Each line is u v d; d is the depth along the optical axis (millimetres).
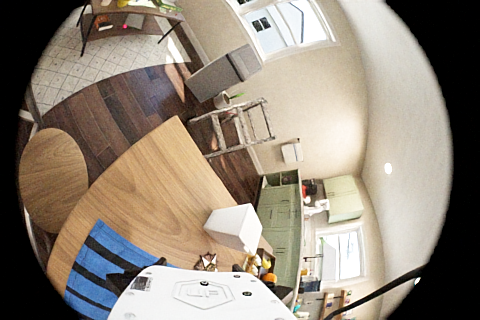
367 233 1207
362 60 874
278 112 1946
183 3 965
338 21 662
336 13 574
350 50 889
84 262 50
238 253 352
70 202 159
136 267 115
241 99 1989
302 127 1966
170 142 231
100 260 74
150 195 177
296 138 2127
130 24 466
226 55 995
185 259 196
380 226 1072
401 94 431
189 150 272
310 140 2056
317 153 2159
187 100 1325
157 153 203
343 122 1629
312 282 1041
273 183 2962
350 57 962
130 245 123
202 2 962
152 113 927
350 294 590
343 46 907
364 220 1407
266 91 1790
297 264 1182
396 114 636
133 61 717
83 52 247
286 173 2661
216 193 325
